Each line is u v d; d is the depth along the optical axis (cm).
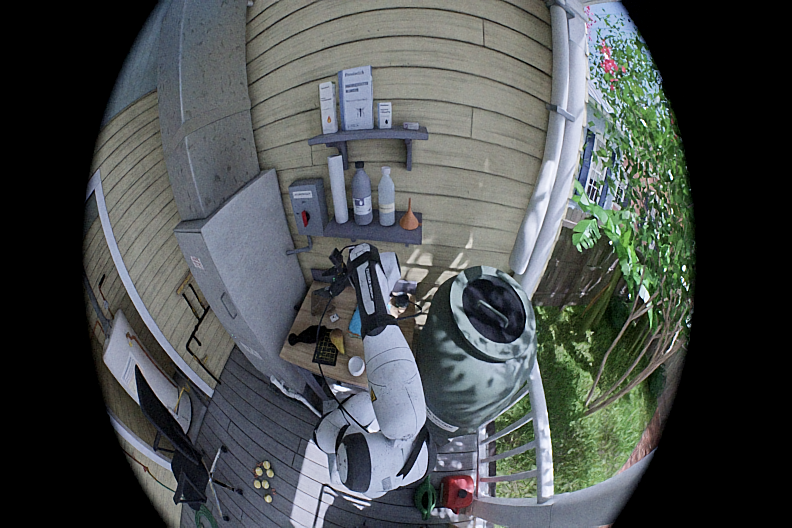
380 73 58.6
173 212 79.9
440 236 92.4
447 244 93.7
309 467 97.2
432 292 113.1
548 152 47.3
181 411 66.4
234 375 139.5
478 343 50.3
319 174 85.4
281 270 97.5
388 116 57.9
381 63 55.7
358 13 44.5
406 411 25.9
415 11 42.2
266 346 82.5
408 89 60.3
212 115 39.6
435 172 76.9
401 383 29.2
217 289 61.2
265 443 101.9
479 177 73.8
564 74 28.0
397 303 103.7
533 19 28.2
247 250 69.7
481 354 50.9
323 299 106.3
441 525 64.9
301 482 86.4
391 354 33.6
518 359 47.9
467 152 69.3
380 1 40.6
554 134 42.2
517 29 34.3
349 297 111.5
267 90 62.6
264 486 70.6
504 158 66.3
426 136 51.9
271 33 46.1
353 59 55.8
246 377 142.0
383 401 27.8
